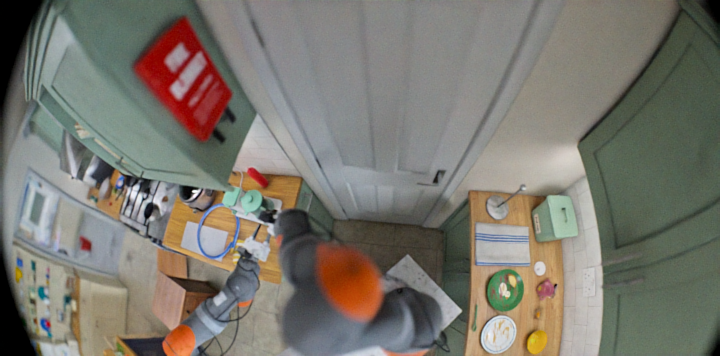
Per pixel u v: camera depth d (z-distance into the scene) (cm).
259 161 112.5
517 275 94.3
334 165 113.2
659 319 16.2
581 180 88.8
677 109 17.8
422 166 104.9
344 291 30.4
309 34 49.1
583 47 33.9
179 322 105.4
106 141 40.3
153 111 32.6
